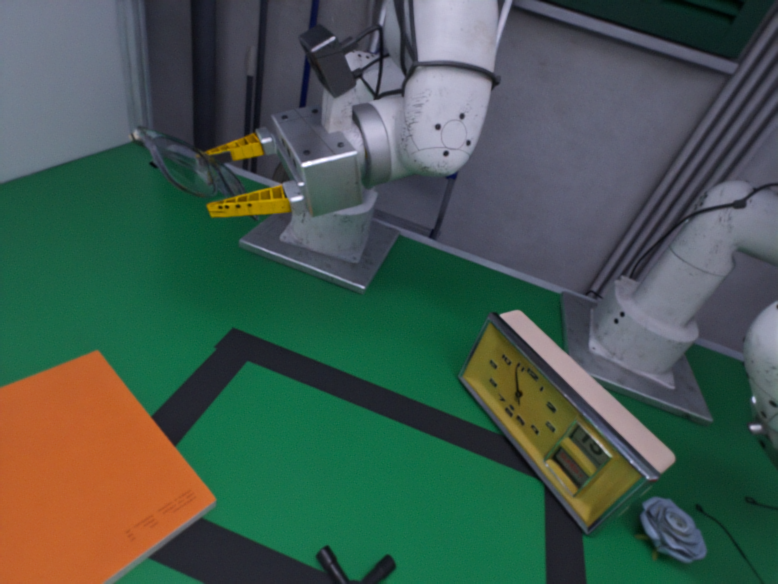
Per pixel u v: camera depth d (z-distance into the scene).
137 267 0.585
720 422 0.639
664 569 0.438
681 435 0.597
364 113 0.399
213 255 0.645
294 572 0.354
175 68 1.626
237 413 0.453
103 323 0.500
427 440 0.486
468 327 0.664
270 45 1.499
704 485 0.537
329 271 0.662
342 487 0.419
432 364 0.582
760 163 1.329
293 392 0.491
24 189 0.655
